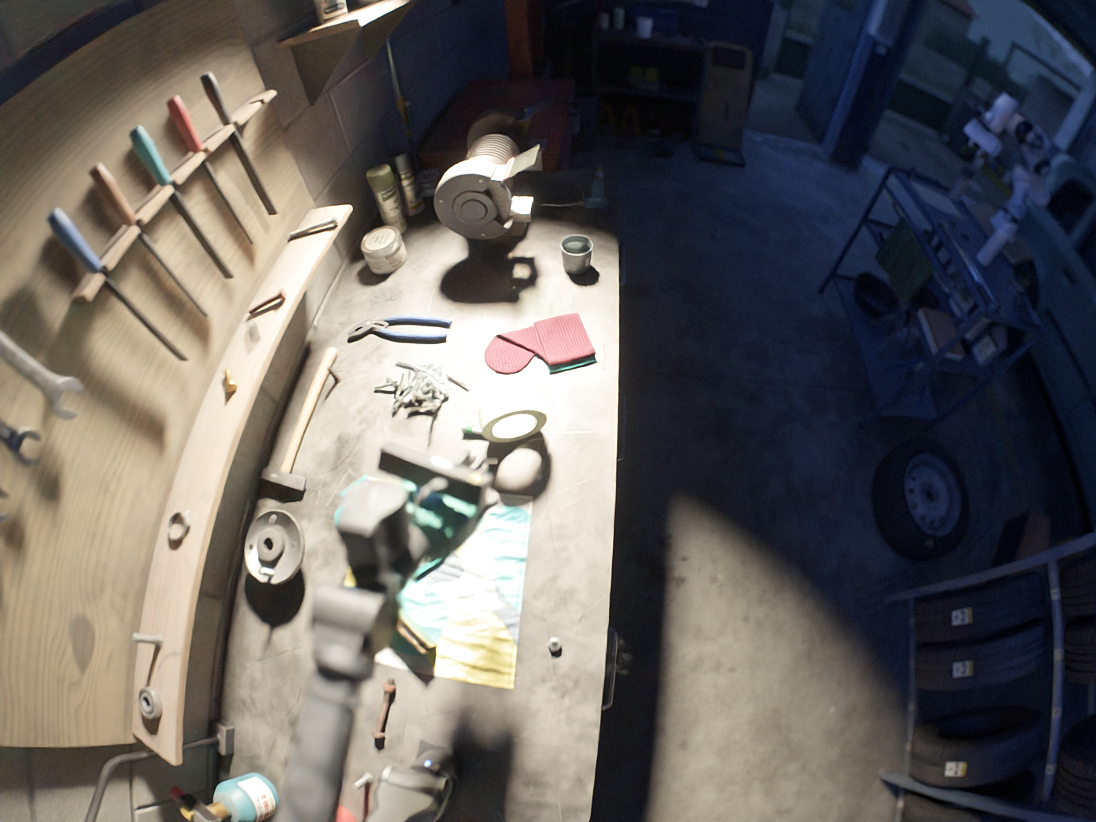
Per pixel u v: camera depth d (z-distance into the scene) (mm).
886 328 1844
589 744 502
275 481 685
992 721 751
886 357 1749
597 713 528
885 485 1434
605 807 1002
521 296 925
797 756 1034
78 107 192
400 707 525
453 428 770
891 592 1313
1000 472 1527
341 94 787
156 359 427
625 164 2729
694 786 1024
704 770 1054
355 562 311
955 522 1284
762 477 1610
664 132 3025
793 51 3774
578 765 484
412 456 422
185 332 482
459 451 747
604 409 786
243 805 326
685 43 2181
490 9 1737
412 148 1162
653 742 1127
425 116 1304
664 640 1317
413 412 786
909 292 1280
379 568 312
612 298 919
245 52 435
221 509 593
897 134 3698
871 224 1644
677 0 2122
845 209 2592
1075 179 1040
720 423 1734
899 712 1045
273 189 632
